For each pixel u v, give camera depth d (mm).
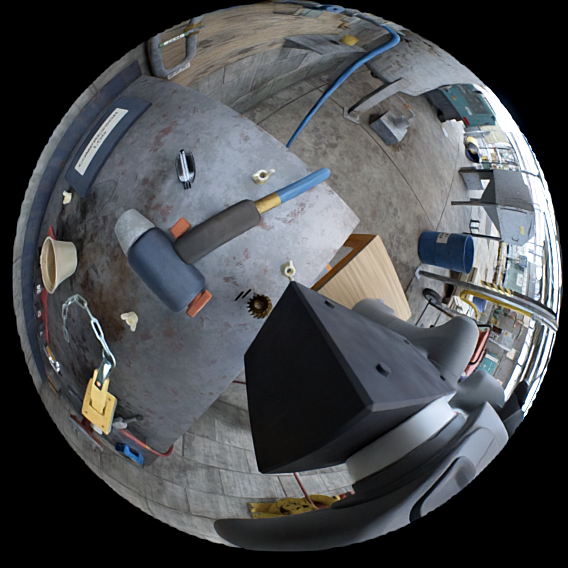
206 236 215
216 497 363
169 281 196
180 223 210
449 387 74
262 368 86
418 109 1321
